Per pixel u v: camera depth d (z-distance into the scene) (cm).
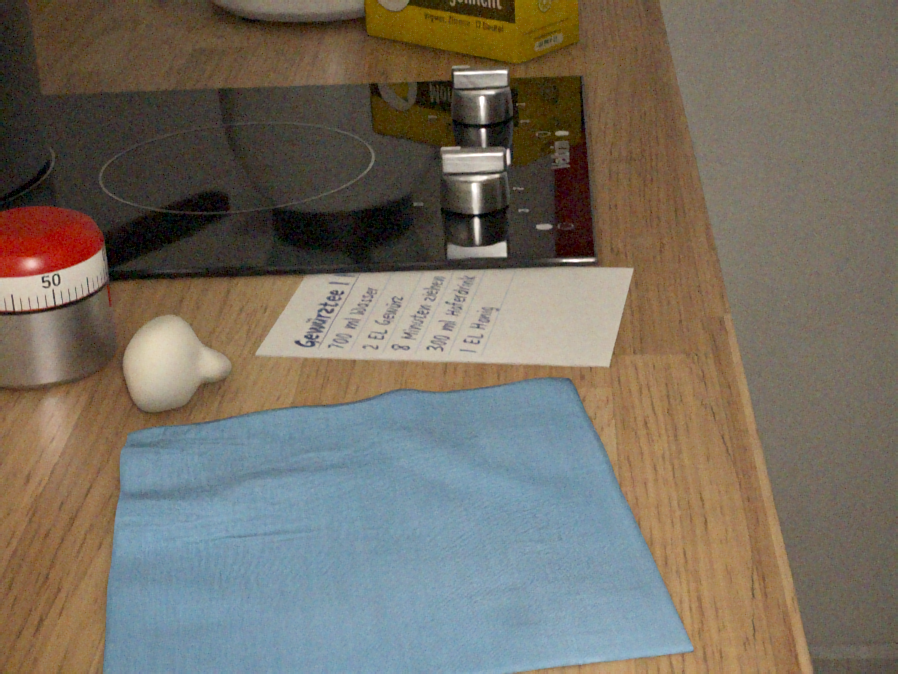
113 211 96.7
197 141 106.4
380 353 80.6
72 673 60.0
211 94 114.4
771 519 66.6
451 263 88.4
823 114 187.5
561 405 75.0
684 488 68.9
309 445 73.1
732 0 183.3
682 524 66.6
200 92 114.9
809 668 58.3
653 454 71.3
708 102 187.5
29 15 100.8
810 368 198.4
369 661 59.6
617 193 97.0
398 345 81.2
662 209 94.6
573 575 63.7
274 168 101.6
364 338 82.0
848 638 211.3
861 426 200.8
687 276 86.7
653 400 75.4
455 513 67.7
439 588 63.4
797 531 206.2
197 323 84.6
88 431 75.4
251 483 69.8
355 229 92.8
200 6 135.9
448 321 83.3
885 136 188.1
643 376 77.5
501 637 60.4
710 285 85.6
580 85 112.4
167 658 60.3
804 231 192.4
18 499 70.6
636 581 63.0
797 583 208.7
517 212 93.8
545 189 96.6
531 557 64.8
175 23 131.9
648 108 109.5
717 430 72.8
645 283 86.2
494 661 59.2
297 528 67.4
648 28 124.9
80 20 134.0
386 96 112.3
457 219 93.3
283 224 93.9
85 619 62.9
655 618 61.0
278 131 107.3
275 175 100.5
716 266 87.6
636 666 58.9
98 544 67.3
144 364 74.3
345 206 95.7
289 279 88.7
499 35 118.9
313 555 65.7
